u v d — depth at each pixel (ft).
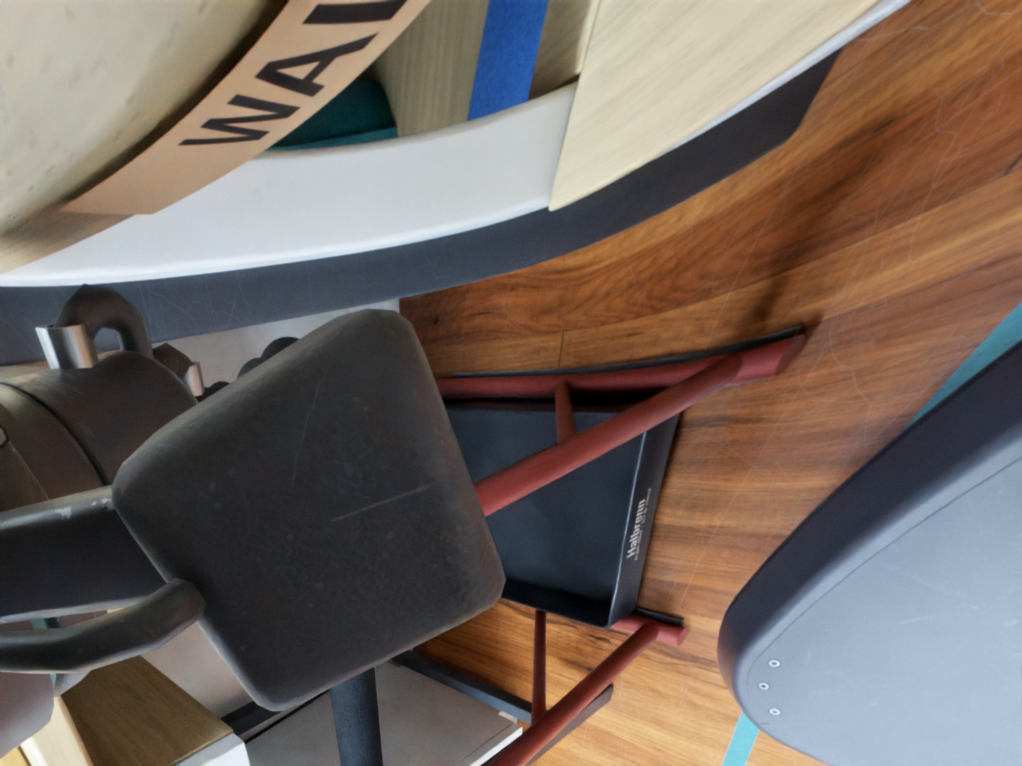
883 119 2.070
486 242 1.550
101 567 0.193
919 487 1.537
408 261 1.424
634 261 2.412
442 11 2.204
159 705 1.818
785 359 2.156
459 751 3.417
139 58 0.203
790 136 2.138
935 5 2.031
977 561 1.516
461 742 3.481
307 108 0.215
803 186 2.145
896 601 1.595
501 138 1.084
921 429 1.632
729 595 2.595
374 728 1.436
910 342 2.096
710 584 2.632
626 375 2.447
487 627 3.806
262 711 3.555
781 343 2.147
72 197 0.287
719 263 2.267
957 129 2.021
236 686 3.630
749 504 2.413
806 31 0.993
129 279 0.849
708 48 1.043
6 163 0.307
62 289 1.027
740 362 2.187
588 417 2.649
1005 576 1.511
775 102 2.024
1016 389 1.510
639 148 1.096
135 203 0.292
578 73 1.143
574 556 3.003
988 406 1.532
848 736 1.776
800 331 2.192
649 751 3.252
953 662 1.601
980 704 1.618
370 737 1.438
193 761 1.568
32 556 0.199
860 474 1.710
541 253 1.684
